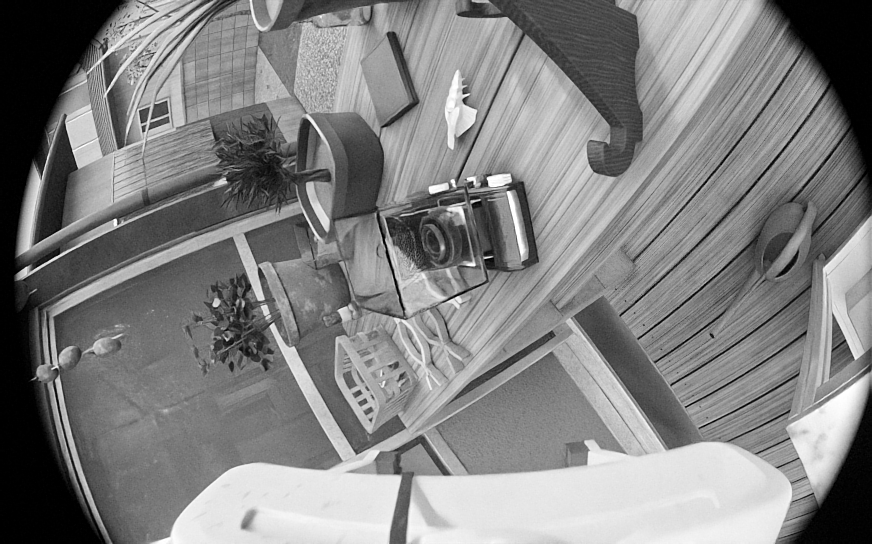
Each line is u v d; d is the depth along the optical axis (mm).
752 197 739
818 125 502
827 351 345
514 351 882
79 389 735
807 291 665
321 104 3293
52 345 741
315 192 611
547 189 317
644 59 203
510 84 302
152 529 632
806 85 483
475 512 104
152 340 934
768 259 746
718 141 763
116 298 942
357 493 118
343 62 501
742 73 394
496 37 289
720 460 103
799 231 501
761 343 820
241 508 98
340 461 974
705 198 856
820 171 544
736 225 804
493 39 293
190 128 2964
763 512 57
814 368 318
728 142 740
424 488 122
